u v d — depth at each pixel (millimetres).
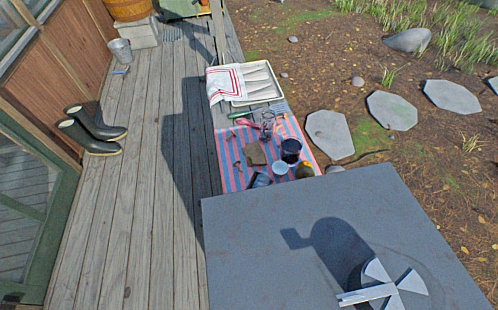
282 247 421
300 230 437
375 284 323
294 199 476
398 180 487
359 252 407
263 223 450
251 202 478
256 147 987
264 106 1169
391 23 2988
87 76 2211
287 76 2387
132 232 1495
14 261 1433
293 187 493
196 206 1575
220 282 393
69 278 1352
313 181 498
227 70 1347
